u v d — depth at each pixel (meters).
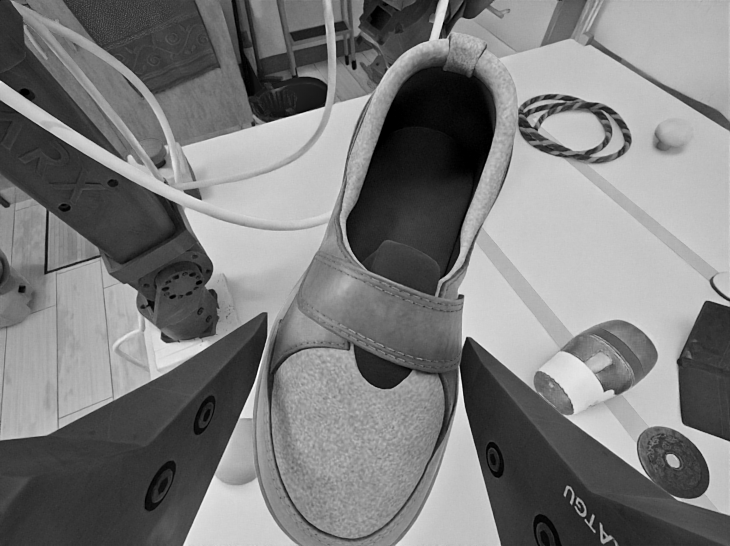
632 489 0.065
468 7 0.330
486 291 0.431
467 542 0.302
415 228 0.126
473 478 0.327
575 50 0.730
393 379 0.091
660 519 0.051
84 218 0.227
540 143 0.560
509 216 0.494
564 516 0.069
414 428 0.094
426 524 0.309
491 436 0.095
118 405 0.068
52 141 0.188
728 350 0.370
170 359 0.374
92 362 1.256
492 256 0.458
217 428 0.087
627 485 0.066
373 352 0.085
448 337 0.089
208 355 0.087
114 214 0.237
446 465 0.333
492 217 0.493
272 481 0.100
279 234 0.478
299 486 0.096
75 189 0.211
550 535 0.071
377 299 0.082
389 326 0.083
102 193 0.223
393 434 0.093
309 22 2.106
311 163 0.552
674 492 0.318
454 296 0.091
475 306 0.420
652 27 0.649
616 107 0.626
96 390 1.205
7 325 1.310
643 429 0.349
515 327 0.406
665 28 0.630
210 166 0.549
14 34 0.164
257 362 0.108
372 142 0.100
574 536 0.066
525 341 0.397
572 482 0.067
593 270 0.447
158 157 0.451
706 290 0.431
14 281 1.289
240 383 0.096
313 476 0.095
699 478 0.325
